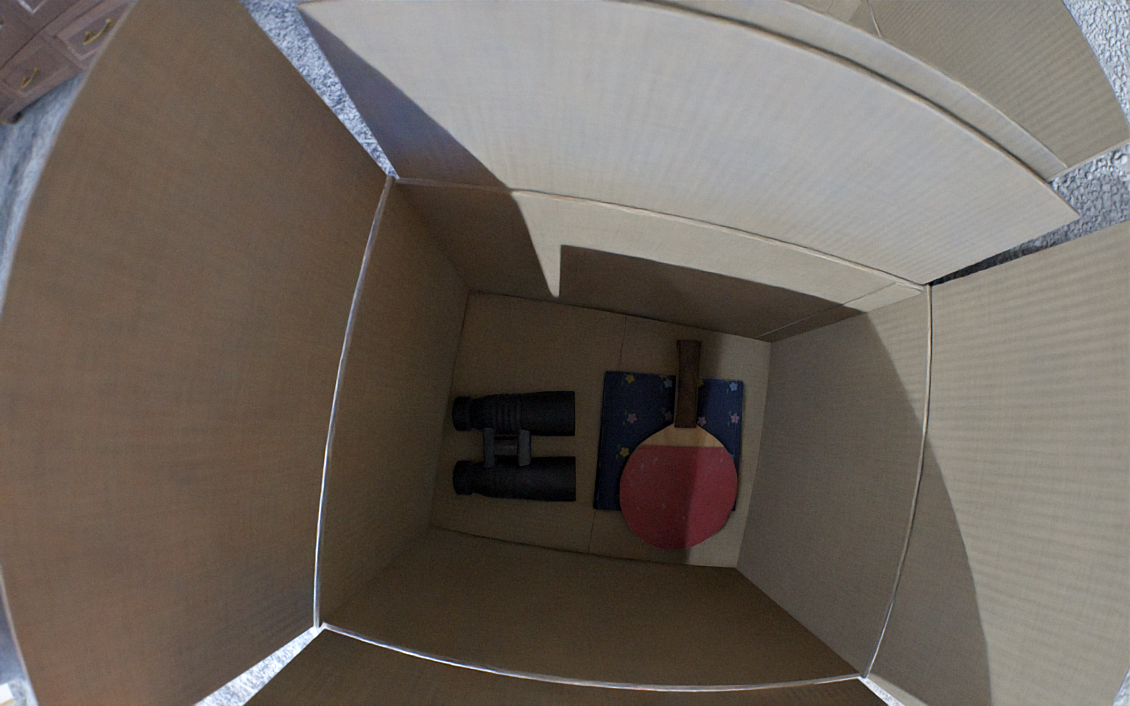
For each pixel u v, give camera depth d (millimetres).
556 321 562
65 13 322
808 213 234
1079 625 89
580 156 230
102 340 98
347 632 250
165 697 109
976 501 198
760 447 545
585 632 320
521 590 389
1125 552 76
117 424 107
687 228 286
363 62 163
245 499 182
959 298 239
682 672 266
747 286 373
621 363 557
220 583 161
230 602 166
